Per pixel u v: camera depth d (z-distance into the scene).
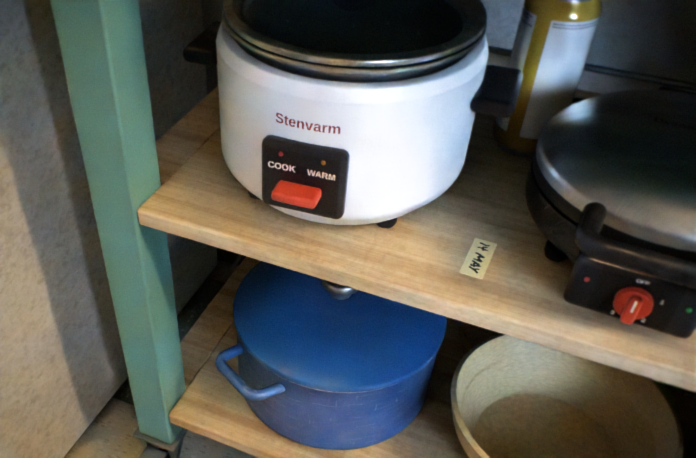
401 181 0.560
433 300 0.556
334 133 0.525
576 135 0.543
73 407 0.951
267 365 0.744
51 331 0.851
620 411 0.802
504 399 0.849
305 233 0.611
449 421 0.837
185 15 0.916
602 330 0.528
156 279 0.714
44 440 0.909
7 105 0.673
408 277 0.570
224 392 0.867
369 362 0.733
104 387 1.014
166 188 0.659
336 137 0.527
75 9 0.521
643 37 0.795
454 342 0.931
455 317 0.557
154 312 0.732
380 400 0.749
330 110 0.513
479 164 0.692
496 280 0.568
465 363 0.793
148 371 0.797
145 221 0.640
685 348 0.515
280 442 0.814
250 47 0.523
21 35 0.663
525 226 0.620
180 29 0.915
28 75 0.687
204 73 1.009
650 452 0.749
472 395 0.816
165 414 0.843
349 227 0.618
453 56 0.512
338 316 0.768
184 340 0.931
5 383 0.799
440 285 0.563
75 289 0.872
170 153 0.704
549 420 0.829
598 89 0.851
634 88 0.833
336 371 0.728
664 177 0.494
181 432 0.900
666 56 0.798
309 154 0.533
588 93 0.800
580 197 0.516
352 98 0.506
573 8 0.595
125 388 1.096
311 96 0.510
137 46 0.565
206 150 0.708
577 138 0.540
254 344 0.760
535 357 0.842
